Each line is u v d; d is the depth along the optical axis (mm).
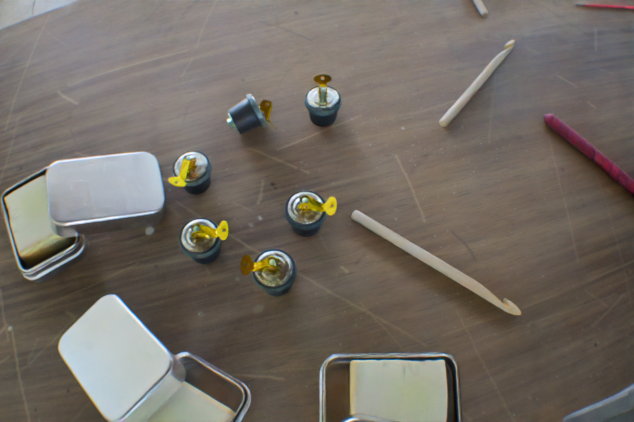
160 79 493
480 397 342
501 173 432
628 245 395
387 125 459
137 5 554
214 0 552
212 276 391
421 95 476
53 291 385
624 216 409
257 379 352
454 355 358
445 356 337
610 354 350
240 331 370
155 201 400
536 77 488
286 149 448
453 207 417
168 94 483
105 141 457
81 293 385
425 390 323
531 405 336
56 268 385
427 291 382
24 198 401
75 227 375
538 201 418
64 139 460
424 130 455
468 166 436
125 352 327
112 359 325
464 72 490
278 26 526
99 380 316
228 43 515
